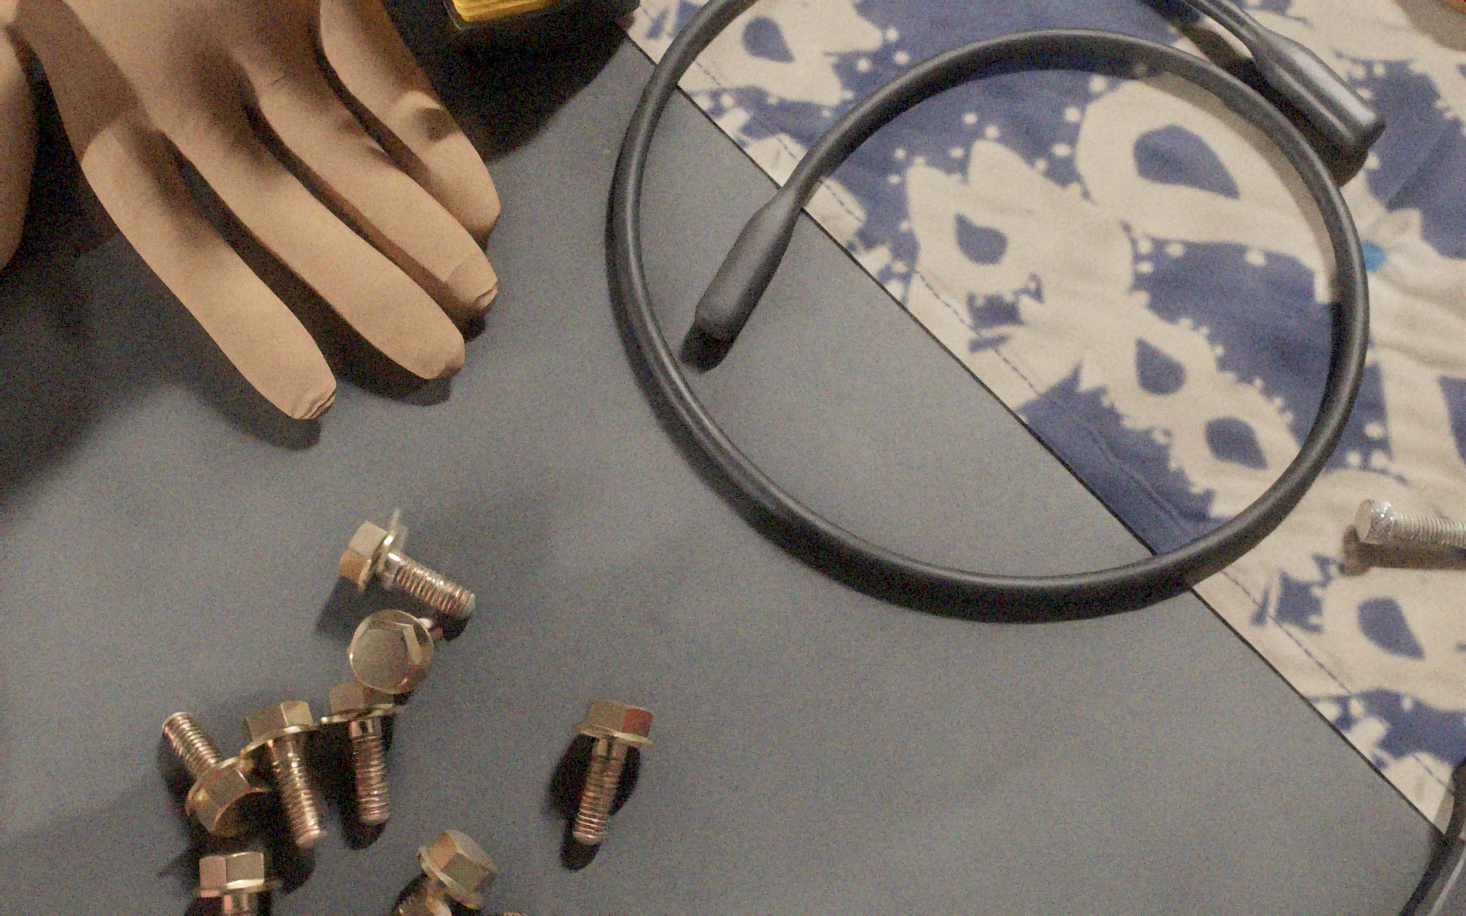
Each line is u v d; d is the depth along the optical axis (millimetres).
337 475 392
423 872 359
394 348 393
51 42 404
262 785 355
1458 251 410
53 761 368
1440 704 369
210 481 392
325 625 379
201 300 392
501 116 428
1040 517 387
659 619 379
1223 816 362
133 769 368
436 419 397
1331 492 388
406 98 405
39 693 374
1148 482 389
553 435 395
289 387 388
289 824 354
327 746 369
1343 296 401
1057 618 378
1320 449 385
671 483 391
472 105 429
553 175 421
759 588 381
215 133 403
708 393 399
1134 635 376
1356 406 395
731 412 397
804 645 376
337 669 375
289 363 388
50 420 398
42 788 366
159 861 360
